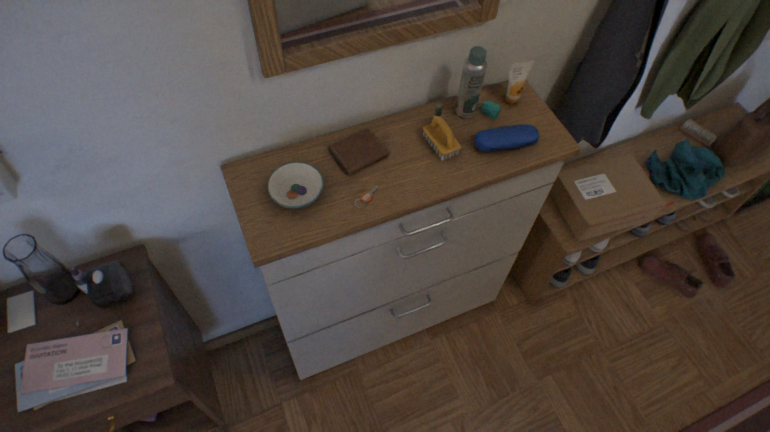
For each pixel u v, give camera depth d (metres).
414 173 1.234
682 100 1.915
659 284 2.228
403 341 2.051
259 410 1.890
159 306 1.262
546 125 1.333
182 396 1.278
